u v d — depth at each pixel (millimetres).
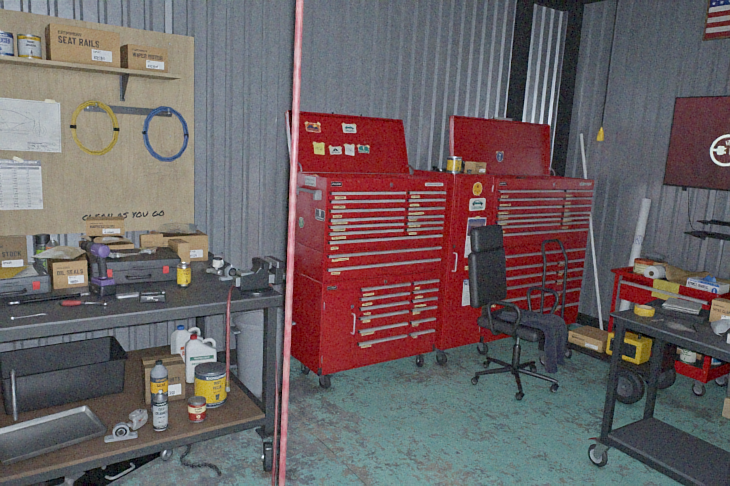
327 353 3834
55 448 2460
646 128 4979
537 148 5466
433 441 3323
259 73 3926
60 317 2311
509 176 5171
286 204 4224
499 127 5156
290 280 1382
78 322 2310
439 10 4720
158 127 3493
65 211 3288
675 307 2974
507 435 3440
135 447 2538
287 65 4032
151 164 3509
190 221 3710
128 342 3752
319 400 3765
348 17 4242
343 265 3778
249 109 3938
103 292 2629
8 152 3080
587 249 5551
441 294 4341
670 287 4228
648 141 4970
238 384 3256
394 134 4570
